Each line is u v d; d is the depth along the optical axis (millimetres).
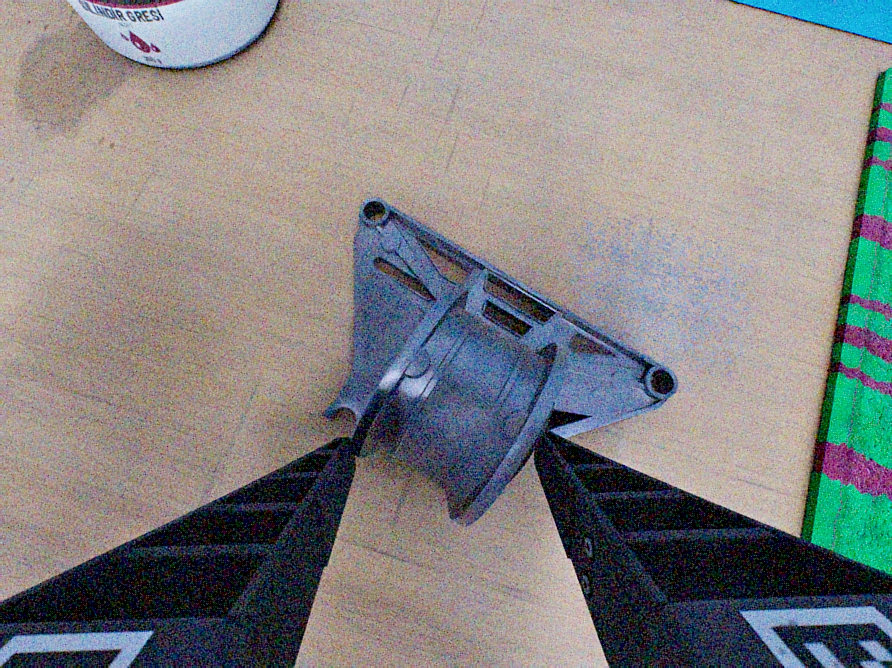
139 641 50
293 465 101
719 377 166
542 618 144
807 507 155
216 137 184
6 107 184
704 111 196
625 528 83
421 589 145
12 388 156
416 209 179
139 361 160
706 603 54
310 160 183
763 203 186
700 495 156
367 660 140
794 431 162
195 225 174
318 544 87
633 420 161
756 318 173
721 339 170
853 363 165
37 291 165
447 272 173
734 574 70
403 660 140
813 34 209
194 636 51
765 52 206
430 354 98
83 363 159
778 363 168
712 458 159
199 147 183
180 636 51
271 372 161
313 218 177
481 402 95
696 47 205
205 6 167
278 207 177
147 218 174
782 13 210
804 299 175
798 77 203
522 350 107
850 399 162
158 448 153
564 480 91
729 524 75
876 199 183
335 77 194
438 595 145
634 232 180
